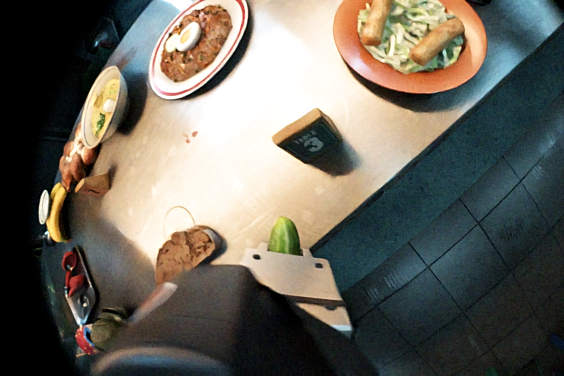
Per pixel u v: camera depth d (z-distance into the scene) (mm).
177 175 407
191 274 75
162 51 361
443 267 1176
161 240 423
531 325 1071
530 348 1069
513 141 1067
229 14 361
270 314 73
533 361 1062
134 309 462
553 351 1028
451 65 293
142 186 430
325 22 340
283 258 191
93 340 359
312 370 64
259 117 368
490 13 282
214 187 390
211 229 395
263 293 77
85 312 544
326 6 338
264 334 62
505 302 1108
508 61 285
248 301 67
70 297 552
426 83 299
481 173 1116
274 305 79
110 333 384
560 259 1026
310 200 358
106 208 468
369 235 1245
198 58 353
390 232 1223
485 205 1119
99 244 485
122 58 452
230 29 359
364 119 337
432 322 1196
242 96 373
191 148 398
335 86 343
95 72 1475
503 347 1110
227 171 383
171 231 416
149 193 426
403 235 1211
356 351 87
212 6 351
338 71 340
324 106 347
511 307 1100
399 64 312
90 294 520
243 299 65
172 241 401
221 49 365
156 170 419
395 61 303
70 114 1395
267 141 367
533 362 1061
